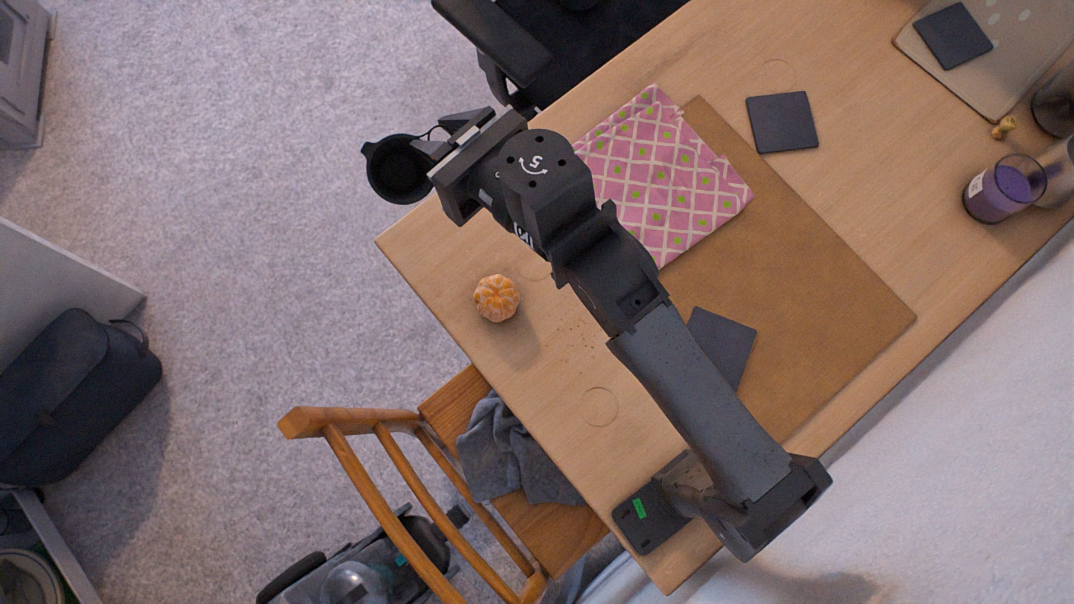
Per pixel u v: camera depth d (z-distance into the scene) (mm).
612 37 1531
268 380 1826
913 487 730
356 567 1483
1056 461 548
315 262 1901
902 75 1189
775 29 1212
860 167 1149
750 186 1137
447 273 1112
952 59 1185
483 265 1114
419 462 1773
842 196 1137
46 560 1605
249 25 2082
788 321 1083
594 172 1136
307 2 2098
